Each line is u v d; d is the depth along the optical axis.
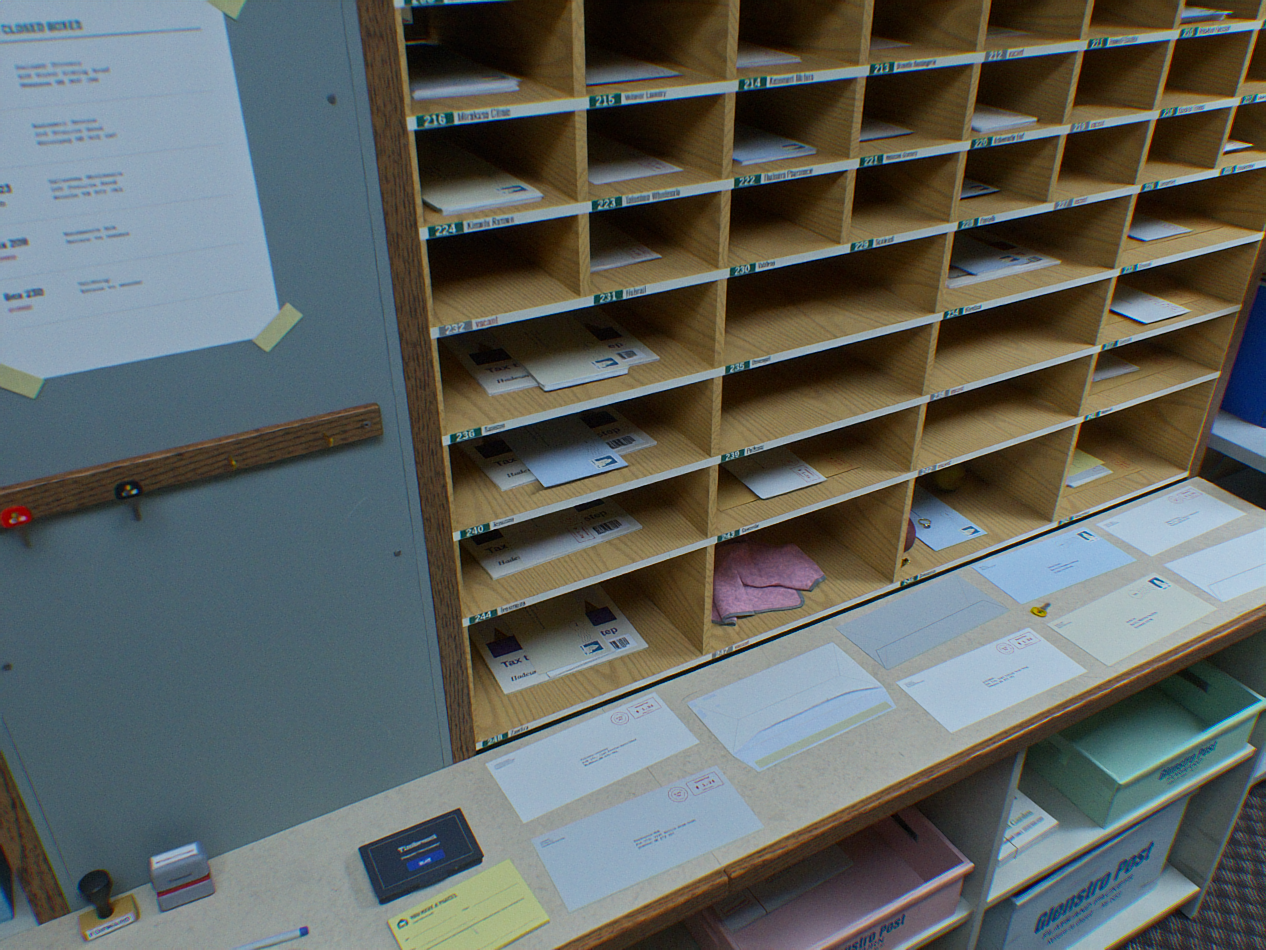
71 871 1.073
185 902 1.099
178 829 1.115
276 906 1.102
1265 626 1.540
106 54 0.768
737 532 1.333
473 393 1.135
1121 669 1.418
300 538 1.029
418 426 1.036
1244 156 1.536
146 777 1.066
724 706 1.351
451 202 0.984
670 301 1.240
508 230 1.184
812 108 1.181
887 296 1.379
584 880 1.128
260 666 1.073
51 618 0.942
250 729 1.102
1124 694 1.410
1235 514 1.744
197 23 0.787
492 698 1.340
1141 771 1.656
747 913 1.555
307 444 0.974
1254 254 1.626
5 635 0.928
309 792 1.181
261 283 0.898
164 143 0.813
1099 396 1.648
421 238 0.950
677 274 1.117
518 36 1.032
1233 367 1.874
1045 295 1.583
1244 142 1.596
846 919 1.554
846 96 1.128
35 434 0.864
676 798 1.225
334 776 1.188
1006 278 1.436
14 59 0.742
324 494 1.020
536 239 1.121
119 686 1.005
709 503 1.285
